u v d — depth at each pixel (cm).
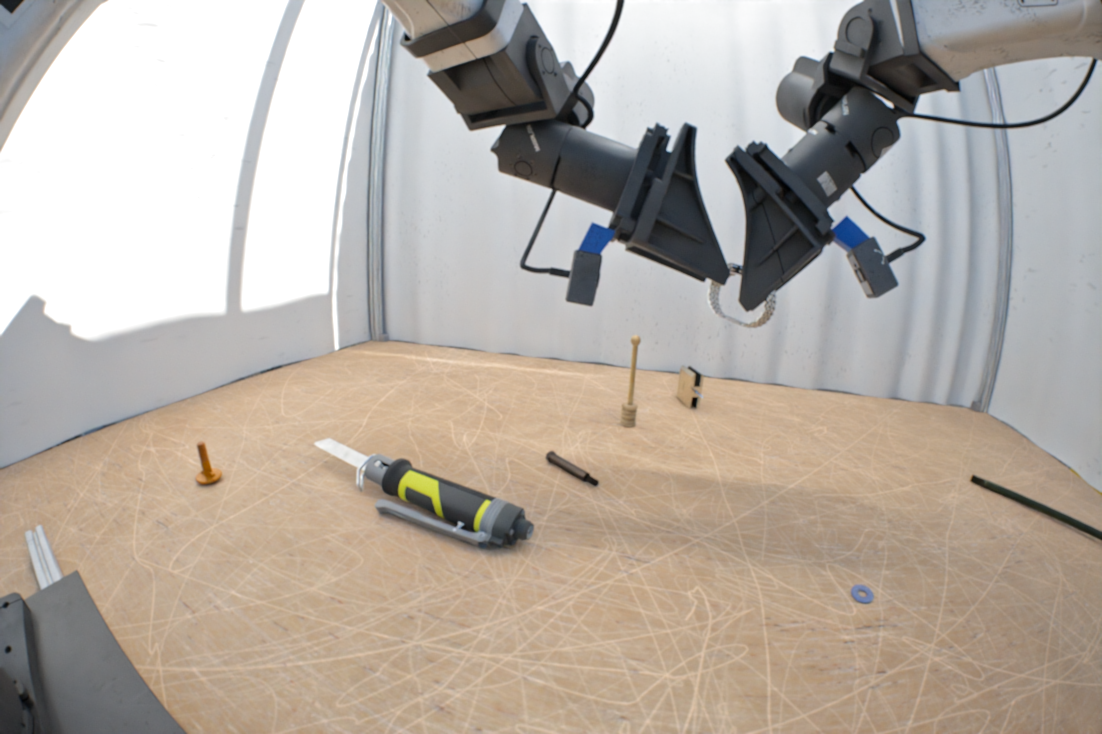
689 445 42.6
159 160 38.0
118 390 37.6
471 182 78.0
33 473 21.3
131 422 37.9
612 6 60.1
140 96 31.8
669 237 28.2
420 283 85.9
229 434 39.3
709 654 16.8
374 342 89.5
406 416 48.7
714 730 12.3
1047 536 13.8
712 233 27.6
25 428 23.3
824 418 49.3
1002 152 34.2
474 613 20.4
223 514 25.7
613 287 73.7
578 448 42.0
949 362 51.1
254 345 62.2
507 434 44.9
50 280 26.5
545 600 21.6
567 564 24.8
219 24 38.7
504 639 18.7
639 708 14.2
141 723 6.9
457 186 79.6
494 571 24.0
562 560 25.2
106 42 23.2
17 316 22.0
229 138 48.9
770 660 15.5
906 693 10.1
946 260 48.1
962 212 44.1
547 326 79.0
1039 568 11.5
